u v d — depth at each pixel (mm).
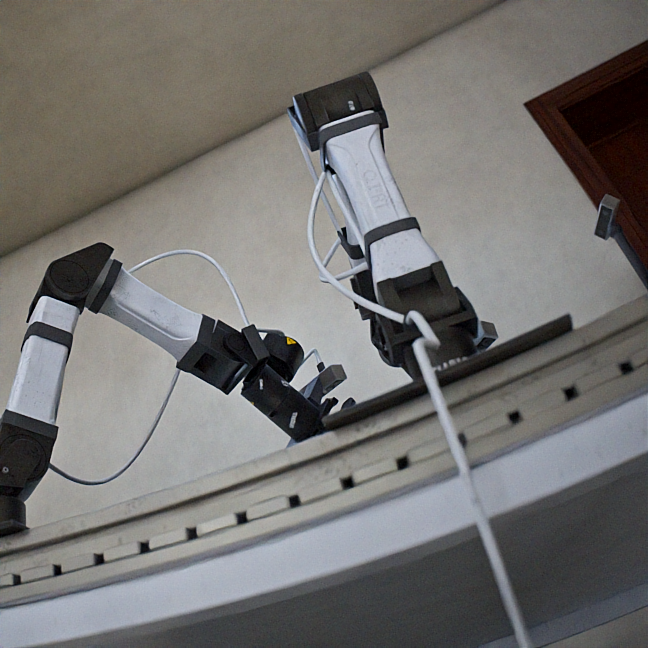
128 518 558
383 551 444
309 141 791
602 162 2072
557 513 575
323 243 2177
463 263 1883
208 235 2448
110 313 1007
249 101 2563
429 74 2362
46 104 2473
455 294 621
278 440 1854
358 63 2499
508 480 431
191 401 2073
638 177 1973
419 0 2344
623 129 2077
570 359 466
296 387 1926
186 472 1933
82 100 2479
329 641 819
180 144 2663
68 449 2189
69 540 577
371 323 939
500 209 1918
